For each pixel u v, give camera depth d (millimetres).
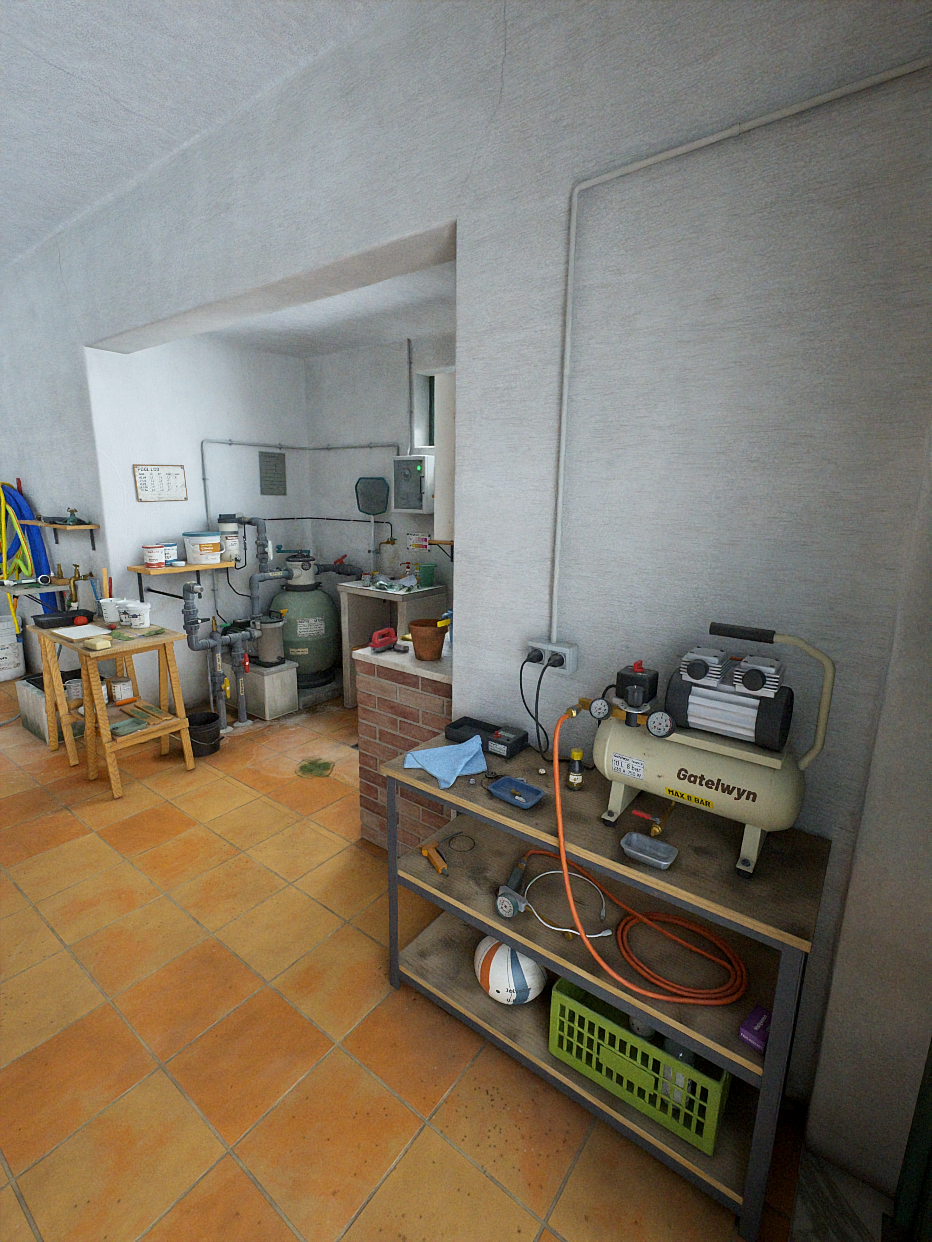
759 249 1188
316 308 3060
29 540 4014
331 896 2131
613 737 1307
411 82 1623
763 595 1291
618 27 1280
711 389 1287
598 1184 1255
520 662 1728
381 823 2391
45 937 1920
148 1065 1500
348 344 3806
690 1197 1234
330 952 1873
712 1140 1216
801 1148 1332
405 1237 1162
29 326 3537
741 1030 1141
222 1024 1618
